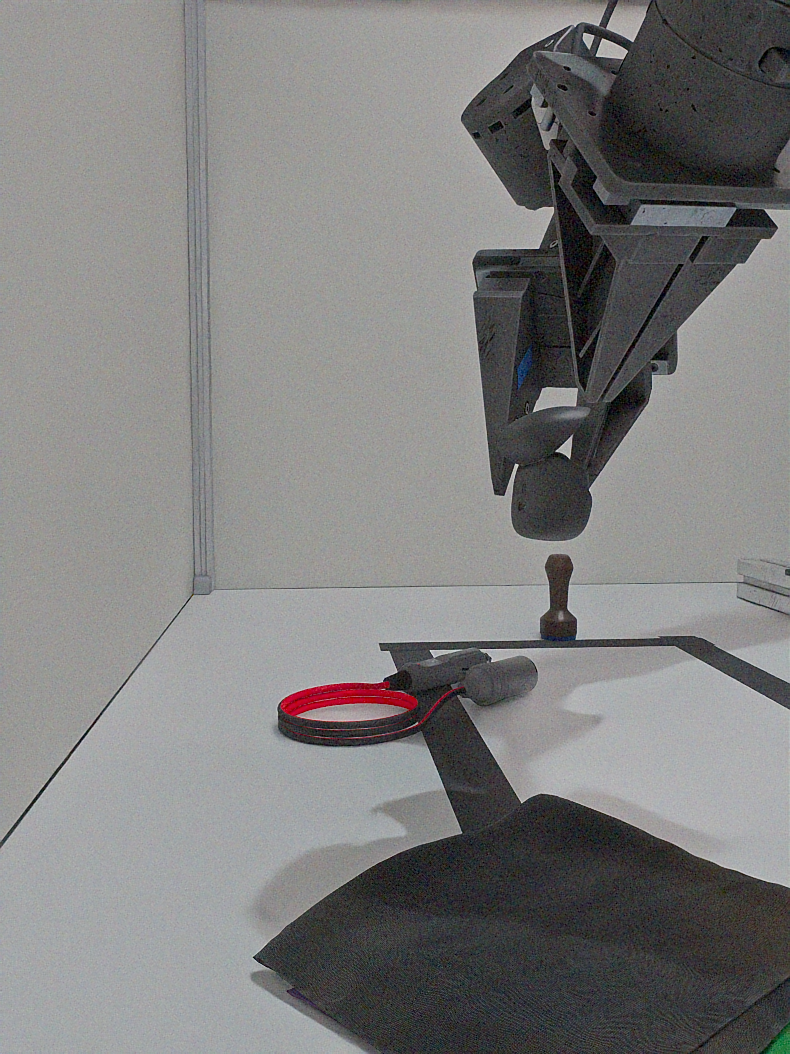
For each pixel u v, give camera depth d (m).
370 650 0.757
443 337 1.083
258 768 0.479
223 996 0.280
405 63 1.056
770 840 0.391
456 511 1.100
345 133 1.056
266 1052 0.254
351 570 1.094
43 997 0.280
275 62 1.044
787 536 1.138
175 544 0.912
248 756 0.497
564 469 0.422
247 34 1.039
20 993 0.282
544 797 0.373
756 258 1.108
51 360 0.472
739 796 0.440
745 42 0.294
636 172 0.312
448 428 1.091
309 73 1.048
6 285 0.402
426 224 1.072
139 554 0.715
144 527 0.738
